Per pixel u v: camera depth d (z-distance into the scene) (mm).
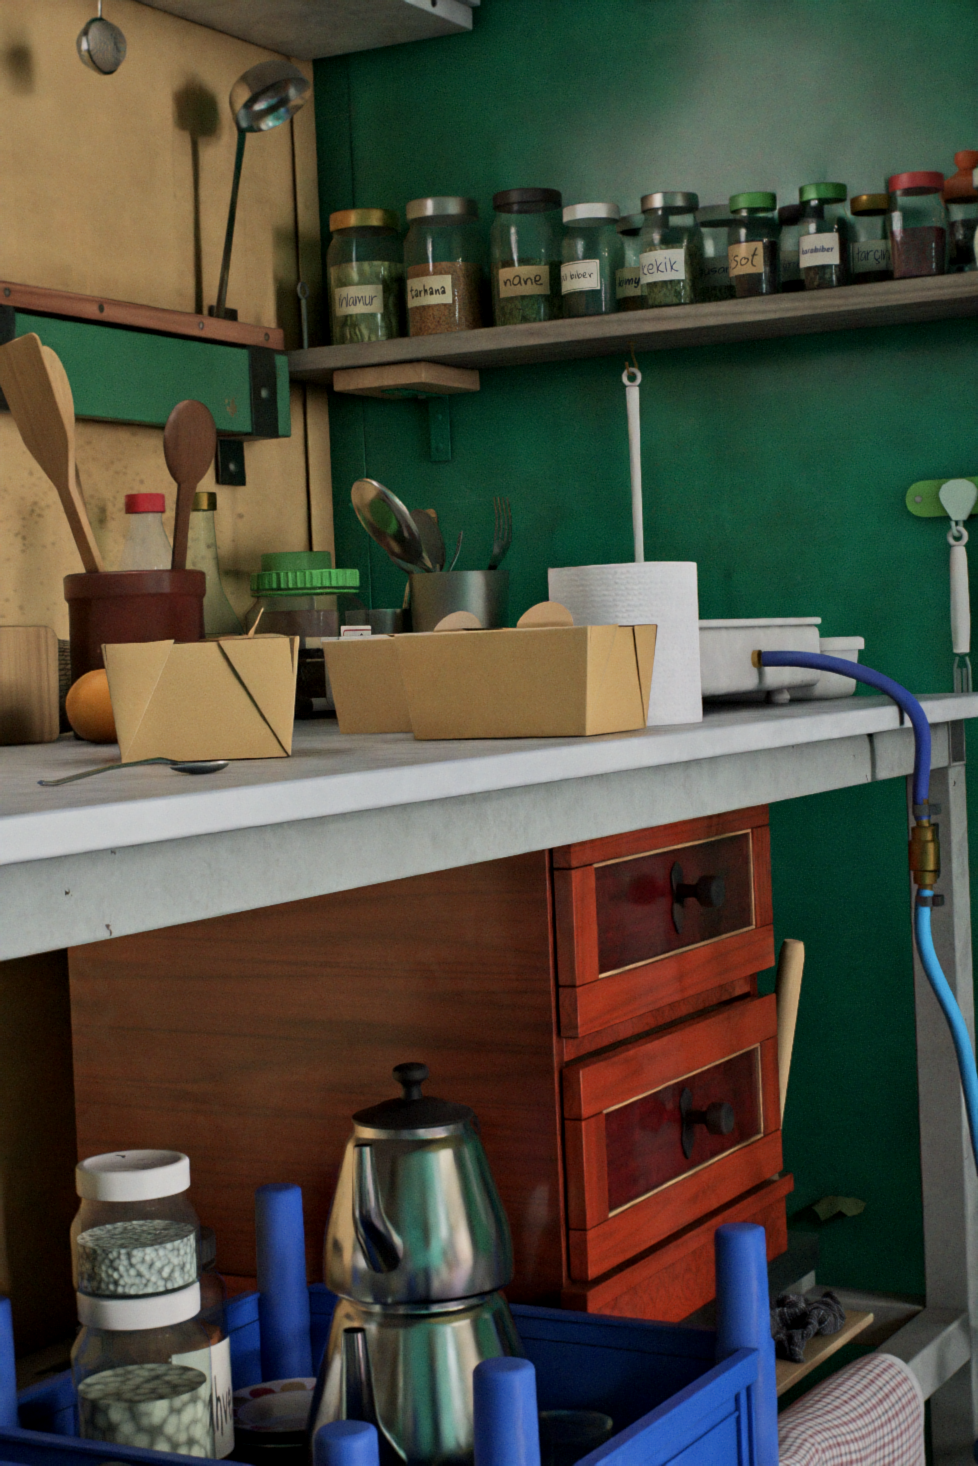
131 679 1277
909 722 1800
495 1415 1283
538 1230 1701
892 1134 2188
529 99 2310
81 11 2097
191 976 1832
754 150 2205
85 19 2101
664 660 1553
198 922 1827
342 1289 1518
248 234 2319
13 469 2003
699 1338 1606
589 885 1701
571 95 2289
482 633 1428
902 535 2156
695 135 2231
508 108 2321
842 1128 2211
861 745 1782
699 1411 1477
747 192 2080
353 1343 1451
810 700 1999
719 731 1479
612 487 2288
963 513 2110
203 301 2251
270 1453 1649
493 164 2331
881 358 2158
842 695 2035
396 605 2408
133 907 994
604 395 2288
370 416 2410
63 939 954
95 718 1631
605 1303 1702
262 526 2332
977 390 2117
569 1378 1656
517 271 2213
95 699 1630
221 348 2199
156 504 1937
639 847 1776
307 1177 1792
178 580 1749
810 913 2215
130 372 2077
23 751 1577
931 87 2123
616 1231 1728
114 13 2138
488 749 1292
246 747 1291
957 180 2052
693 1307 1850
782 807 2223
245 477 2295
